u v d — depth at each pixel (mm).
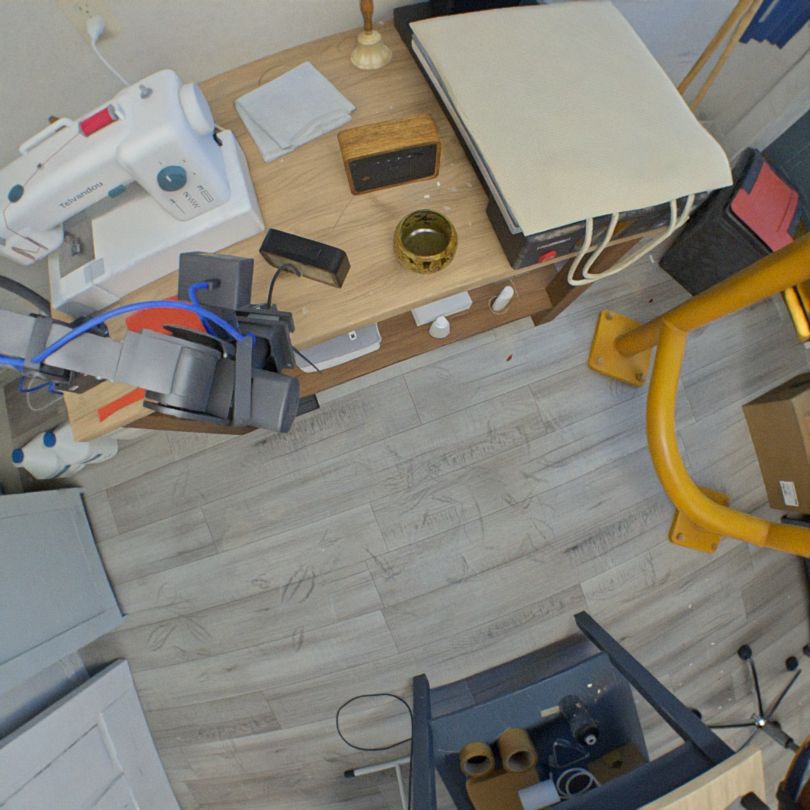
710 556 1421
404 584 1402
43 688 1100
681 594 1407
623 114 528
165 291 665
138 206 591
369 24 626
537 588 1406
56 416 1431
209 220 589
